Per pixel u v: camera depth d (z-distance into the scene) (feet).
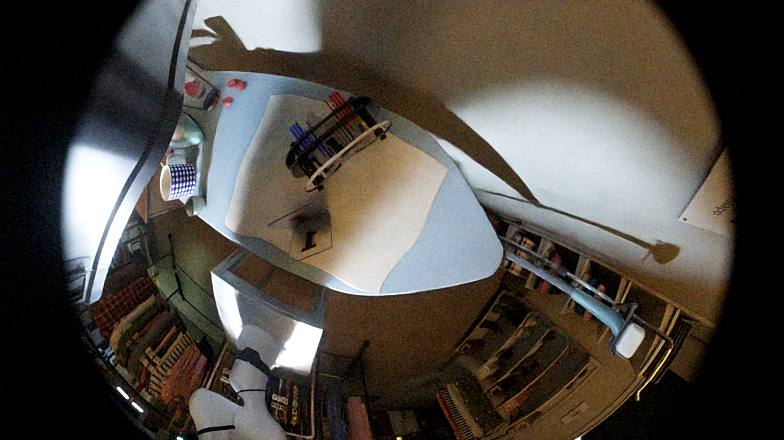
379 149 0.978
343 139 0.632
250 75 0.572
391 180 1.039
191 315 2.784
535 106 0.528
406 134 0.994
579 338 2.046
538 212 2.040
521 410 1.924
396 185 1.056
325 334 4.560
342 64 0.855
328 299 4.270
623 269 0.780
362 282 1.162
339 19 0.378
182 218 2.310
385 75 0.909
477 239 1.302
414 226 1.146
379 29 0.454
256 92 0.650
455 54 0.502
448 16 0.280
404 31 0.443
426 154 1.049
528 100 0.527
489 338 5.495
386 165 1.014
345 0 0.243
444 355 6.330
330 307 4.345
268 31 0.348
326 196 0.977
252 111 0.689
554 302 3.706
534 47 0.223
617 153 0.250
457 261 1.305
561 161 0.746
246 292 1.030
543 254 2.832
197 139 0.492
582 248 1.784
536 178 1.235
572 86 0.245
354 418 2.129
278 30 0.372
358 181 0.999
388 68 0.813
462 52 0.469
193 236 2.629
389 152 0.991
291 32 0.429
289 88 0.727
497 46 0.332
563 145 0.606
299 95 0.765
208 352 1.769
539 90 0.414
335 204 1.001
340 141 0.631
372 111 0.684
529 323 3.622
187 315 2.660
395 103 1.316
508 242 2.738
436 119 1.317
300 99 0.774
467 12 0.226
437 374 6.955
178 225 2.247
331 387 5.619
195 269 2.793
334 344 4.748
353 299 4.434
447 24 0.328
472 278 1.399
